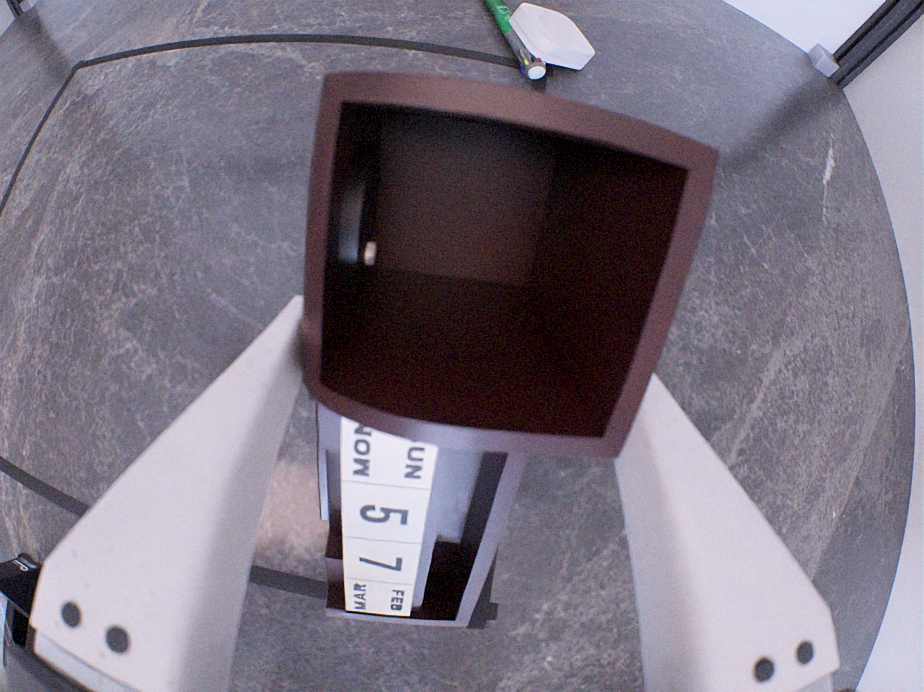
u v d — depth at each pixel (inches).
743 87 15.21
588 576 10.44
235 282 10.69
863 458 12.46
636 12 15.17
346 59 12.50
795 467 11.88
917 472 12.58
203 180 11.09
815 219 14.20
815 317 13.14
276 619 9.20
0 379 8.82
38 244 9.87
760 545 2.33
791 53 17.36
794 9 15.18
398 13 13.24
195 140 11.29
